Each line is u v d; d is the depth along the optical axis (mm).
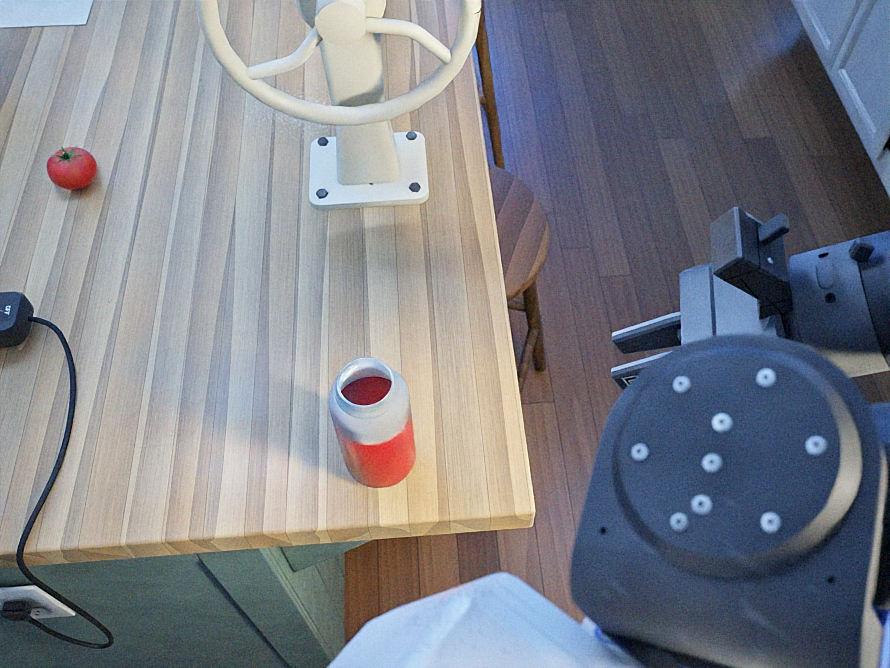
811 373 281
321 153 1063
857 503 258
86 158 1030
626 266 2104
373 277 966
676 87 2481
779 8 2686
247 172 1066
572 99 2459
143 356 911
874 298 495
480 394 876
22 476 833
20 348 920
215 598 1027
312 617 1178
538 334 1777
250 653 1273
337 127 967
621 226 2179
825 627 248
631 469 295
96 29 1239
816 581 254
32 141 1105
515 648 292
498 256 981
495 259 978
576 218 2197
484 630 298
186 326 932
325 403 874
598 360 1948
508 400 872
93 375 898
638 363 601
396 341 916
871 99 2116
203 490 821
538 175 2288
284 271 974
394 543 1709
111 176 1066
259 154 1084
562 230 2175
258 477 828
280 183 1054
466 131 1101
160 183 1058
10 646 1140
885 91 2051
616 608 289
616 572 288
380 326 927
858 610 245
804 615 252
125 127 1117
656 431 297
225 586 971
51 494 821
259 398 878
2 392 888
